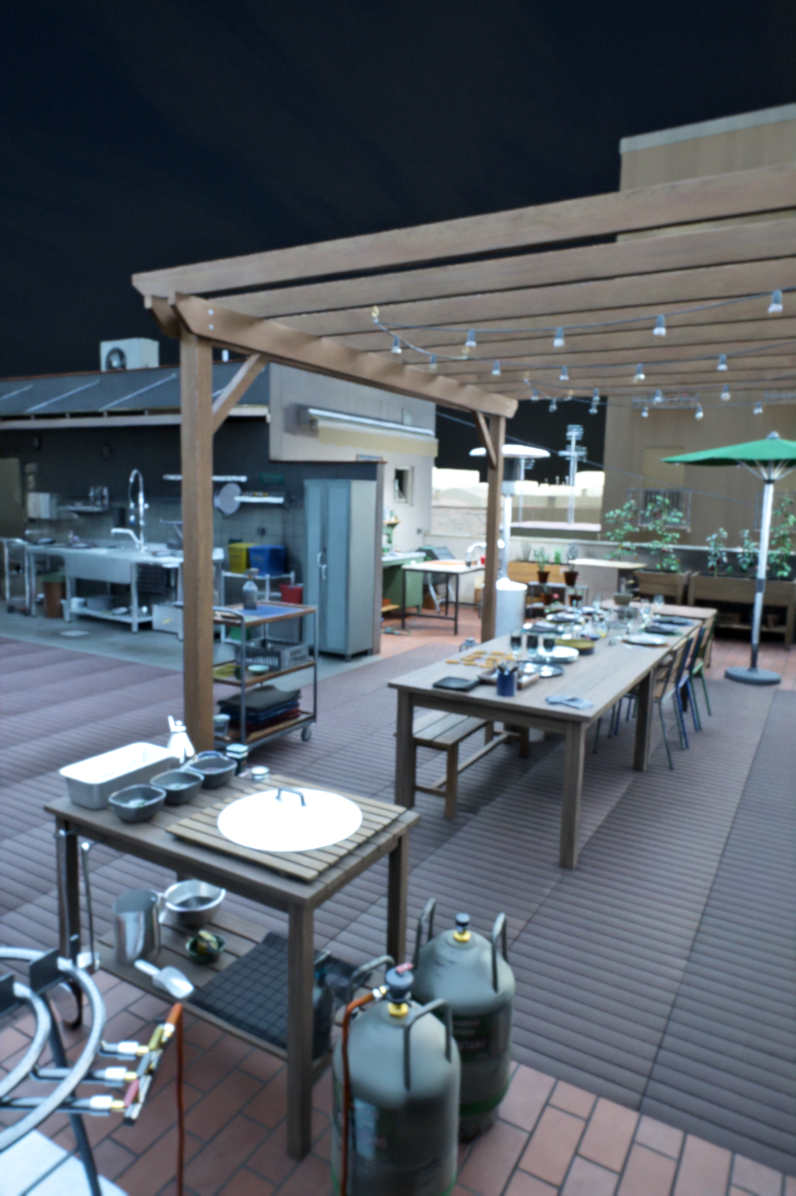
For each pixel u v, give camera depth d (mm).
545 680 3986
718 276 3407
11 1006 1451
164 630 9063
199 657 3947
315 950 2425
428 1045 1722
